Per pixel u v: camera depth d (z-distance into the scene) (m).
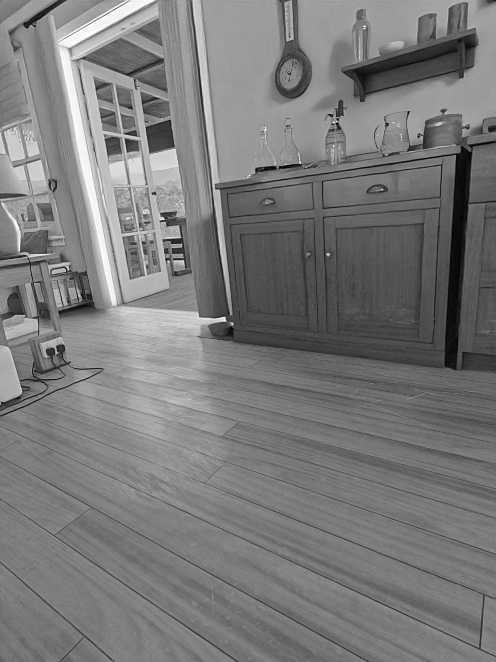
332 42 1.925
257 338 2.163
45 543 0.929
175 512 0.987
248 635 0.682
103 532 0.945
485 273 1.451
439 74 1.716
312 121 2.088
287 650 0.653
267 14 2.056
